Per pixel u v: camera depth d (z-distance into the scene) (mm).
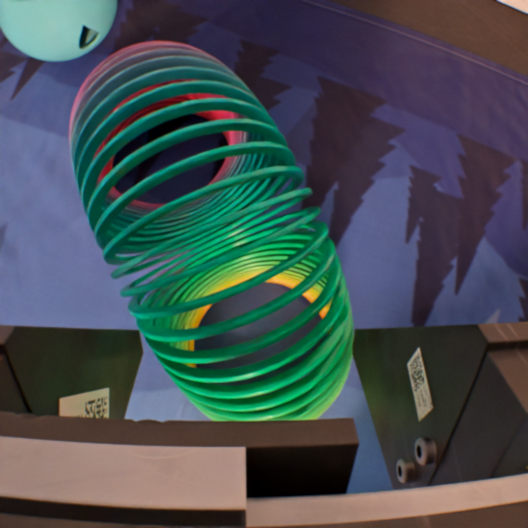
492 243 233
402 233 232
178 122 243
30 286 217
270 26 262
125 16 261
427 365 93
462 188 240
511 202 240
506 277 229
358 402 211
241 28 261
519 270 230
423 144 246
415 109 251
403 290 225
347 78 254
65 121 241
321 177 238
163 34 258
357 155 242
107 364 118
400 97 253
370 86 254
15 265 219
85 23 211
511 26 275
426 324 221
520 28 275
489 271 229
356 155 242
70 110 242
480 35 271
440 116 251
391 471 114
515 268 230
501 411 64
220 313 218
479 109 254
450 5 276
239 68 253
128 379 139
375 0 273
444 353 85
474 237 234
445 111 252
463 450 75
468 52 265
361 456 204
